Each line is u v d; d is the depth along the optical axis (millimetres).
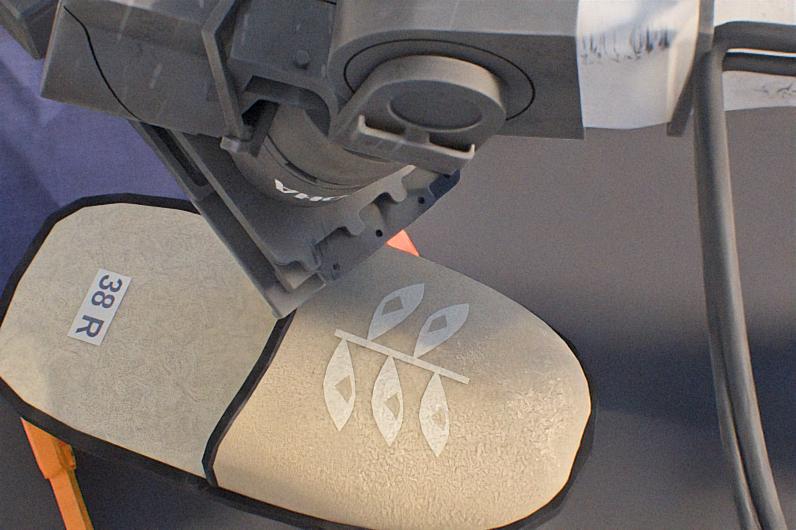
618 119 405
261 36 422
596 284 794
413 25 374
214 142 544
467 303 628
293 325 612
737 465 405
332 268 558
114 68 436
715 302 386
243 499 643
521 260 798
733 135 819
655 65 378
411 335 616
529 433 614
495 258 799
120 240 703
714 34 359
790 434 767
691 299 790
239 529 755
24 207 810
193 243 698
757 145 817
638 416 771
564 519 755
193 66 438
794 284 792
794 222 803
